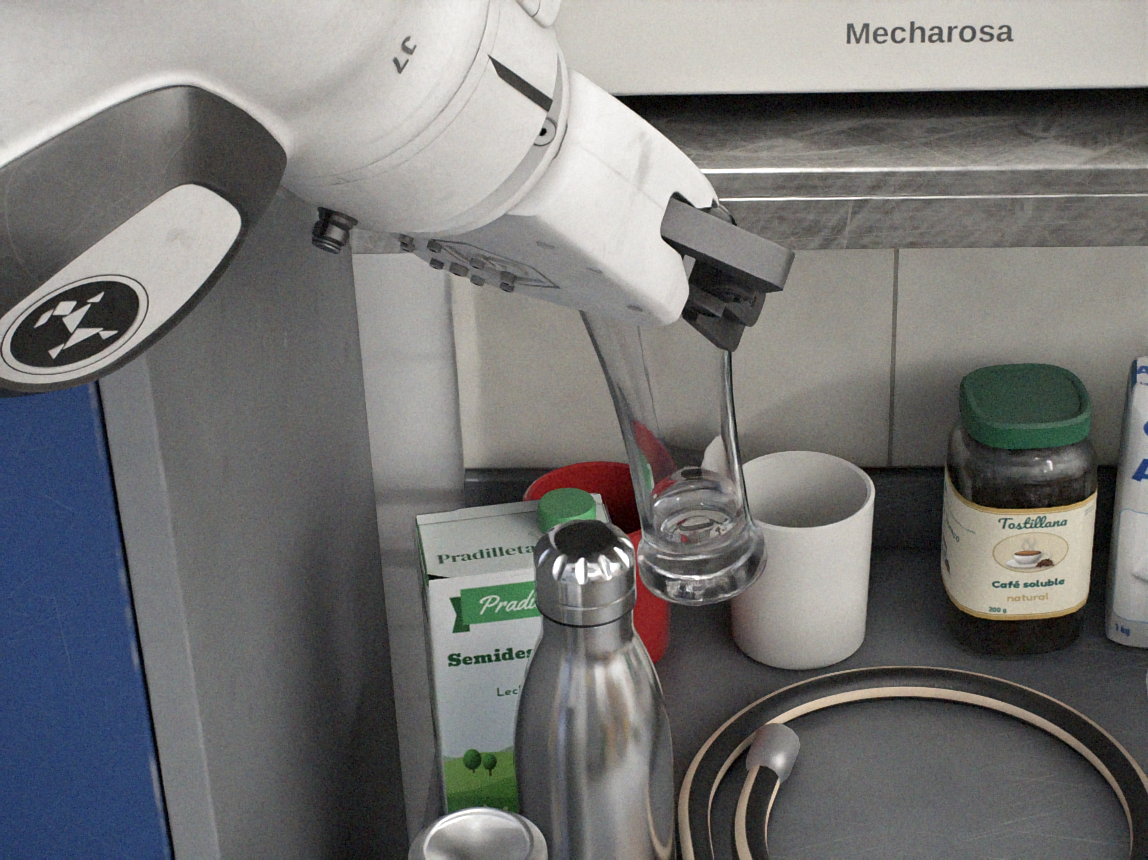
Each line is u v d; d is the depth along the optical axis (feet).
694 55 3.063
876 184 3.015
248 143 1.918
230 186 1.908
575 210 2.277
